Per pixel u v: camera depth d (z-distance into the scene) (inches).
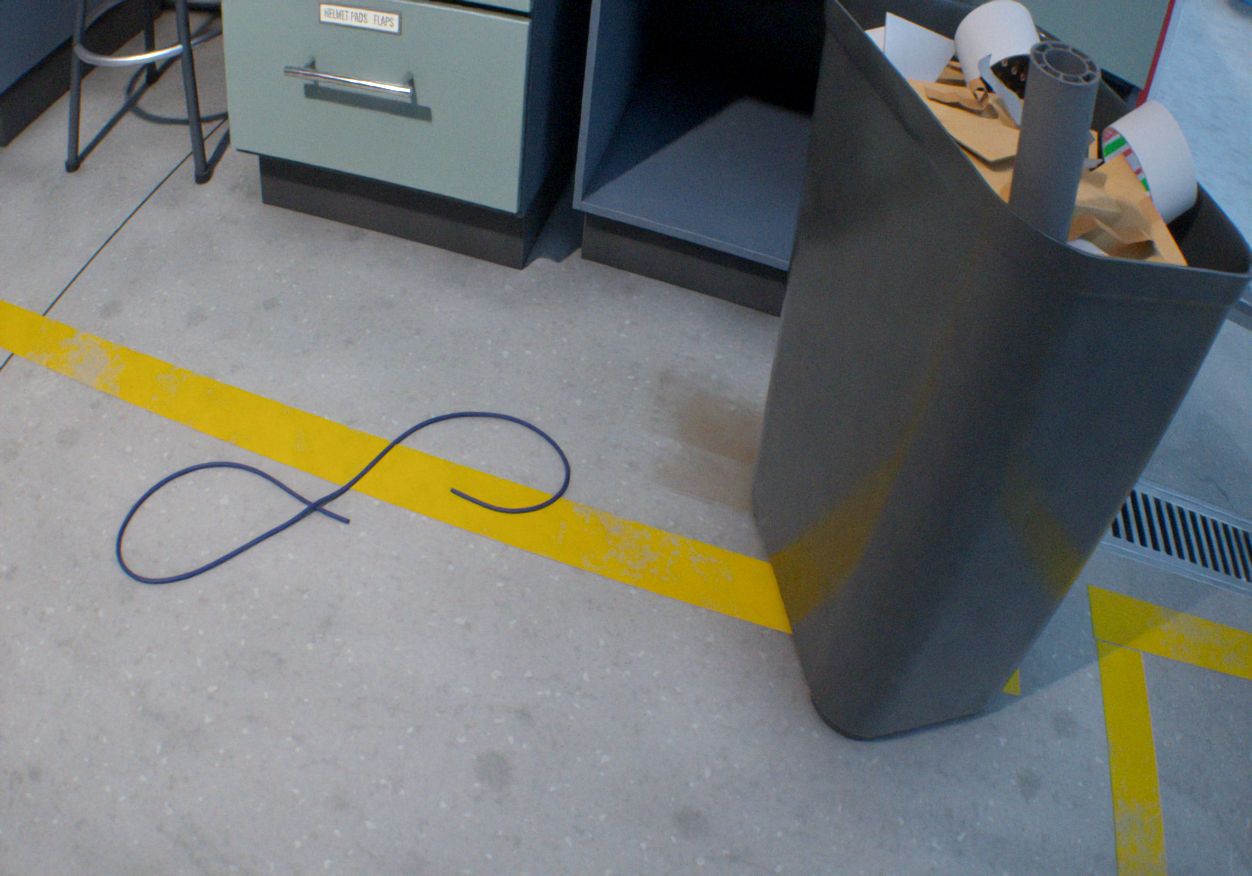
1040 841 30.83
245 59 42.87
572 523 38.49
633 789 30.91
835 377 30.20
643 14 54.04
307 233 49.50
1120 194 23.85
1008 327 21.07
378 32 40.67
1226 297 20.94
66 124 55.78
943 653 29.56
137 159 53.15
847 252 28.60
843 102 27.88
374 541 36.29
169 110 57.86
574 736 31.98
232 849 26.64
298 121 44.39
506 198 44.37
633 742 32.16
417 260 49.03
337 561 35.32
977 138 23.61
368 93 42.66
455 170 44.11
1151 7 33.03
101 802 26.33
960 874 29.79
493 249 49.21
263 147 45.76
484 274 48.96
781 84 61.60
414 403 41.80
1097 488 25.46
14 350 39.87
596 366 45.27
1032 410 22.25
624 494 40.01
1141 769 33.24
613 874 28.69
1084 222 22.38
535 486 39.57
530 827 29.39
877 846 30.37
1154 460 47.39
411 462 39.37
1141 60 34.56
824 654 32.17
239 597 33.30
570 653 34.30
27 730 27.16
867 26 30.69
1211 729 34.86
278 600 33.58
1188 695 36.13
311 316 44.82
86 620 30.95
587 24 50.30
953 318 22.51
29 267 44.51
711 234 46.96
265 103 44.16
